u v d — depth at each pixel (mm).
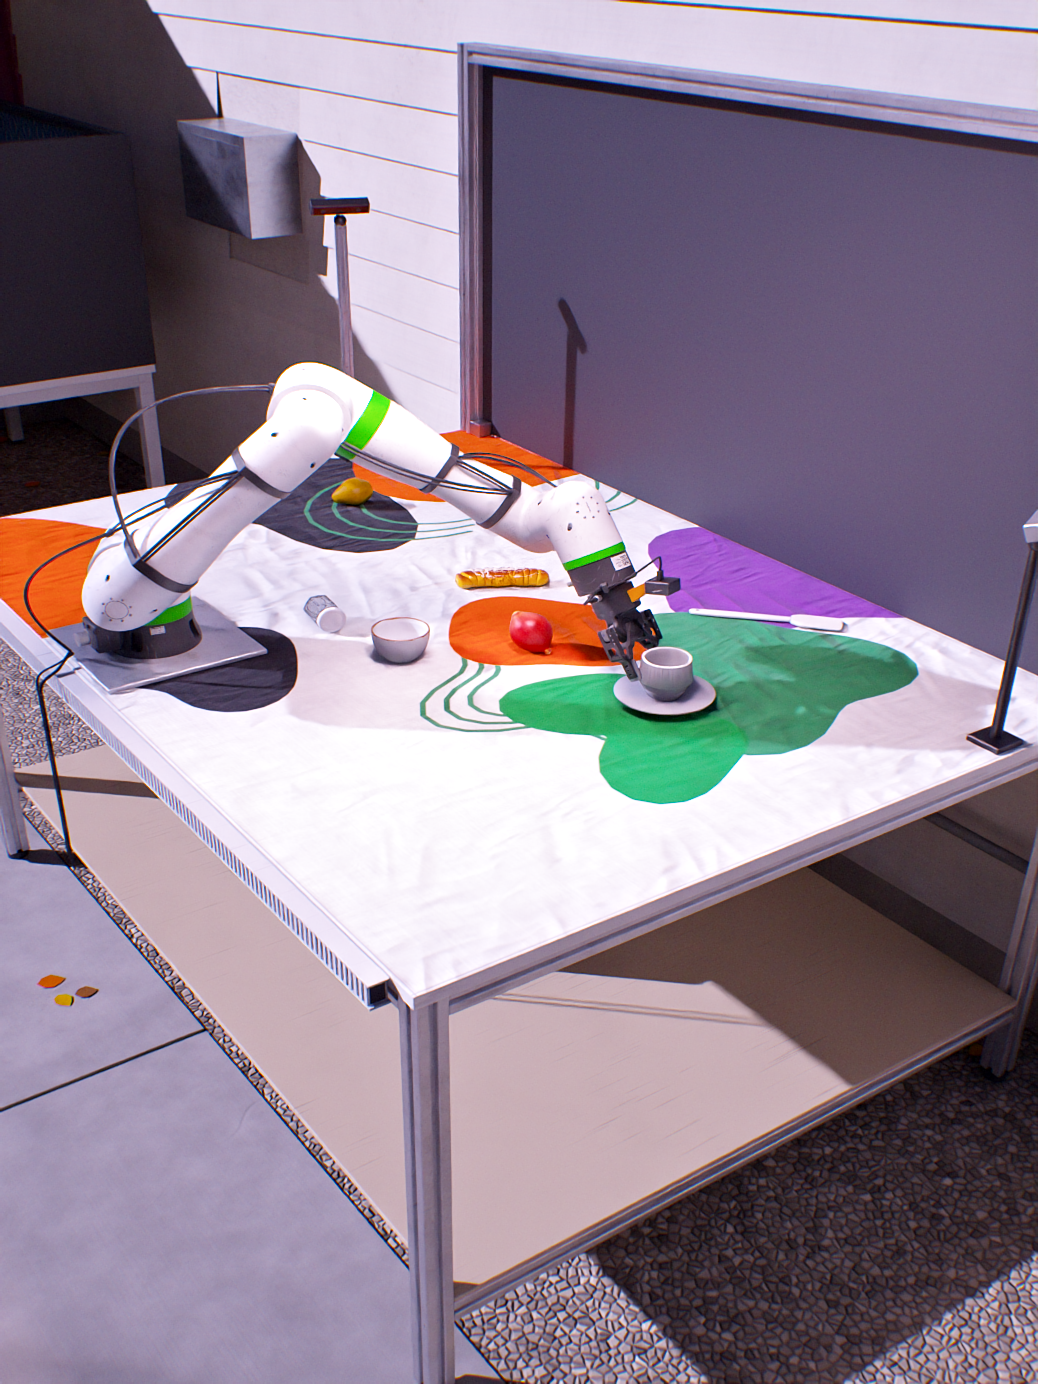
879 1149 2695
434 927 1890
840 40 2611
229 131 4217
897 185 2457
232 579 2862
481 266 3475
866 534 2754
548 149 3154
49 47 5392
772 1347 2320
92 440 6218
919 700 2451
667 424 3116
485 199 3390
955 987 2760
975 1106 2795
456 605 2766
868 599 2801
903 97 2360
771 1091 2511
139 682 2460
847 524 2786
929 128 2373
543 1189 2313
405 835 2077
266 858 2029
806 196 2621
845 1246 2498
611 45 3066
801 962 2821
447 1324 2149
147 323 4744
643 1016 2678
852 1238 2513
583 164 3078
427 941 1865
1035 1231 2531
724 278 2848
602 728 2356
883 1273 2449
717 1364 2292
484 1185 2319
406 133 3755
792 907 2977
